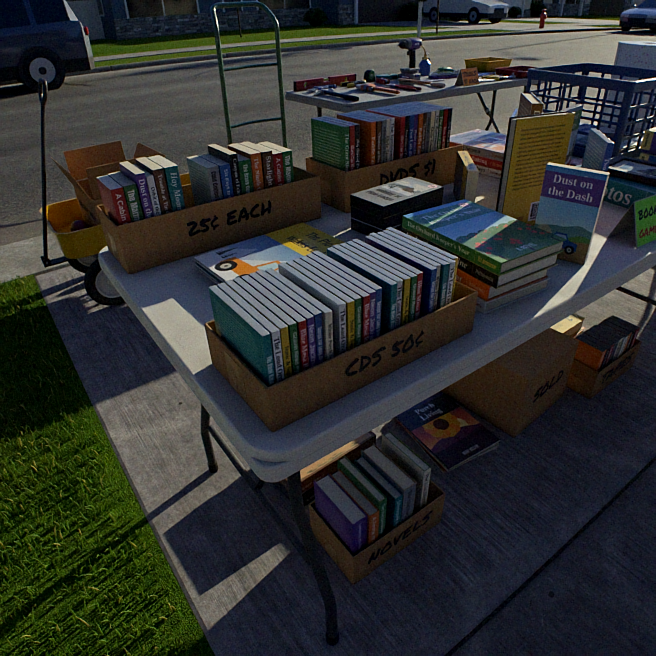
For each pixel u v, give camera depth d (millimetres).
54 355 1986
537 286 862
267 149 1049
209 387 680
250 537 1311
